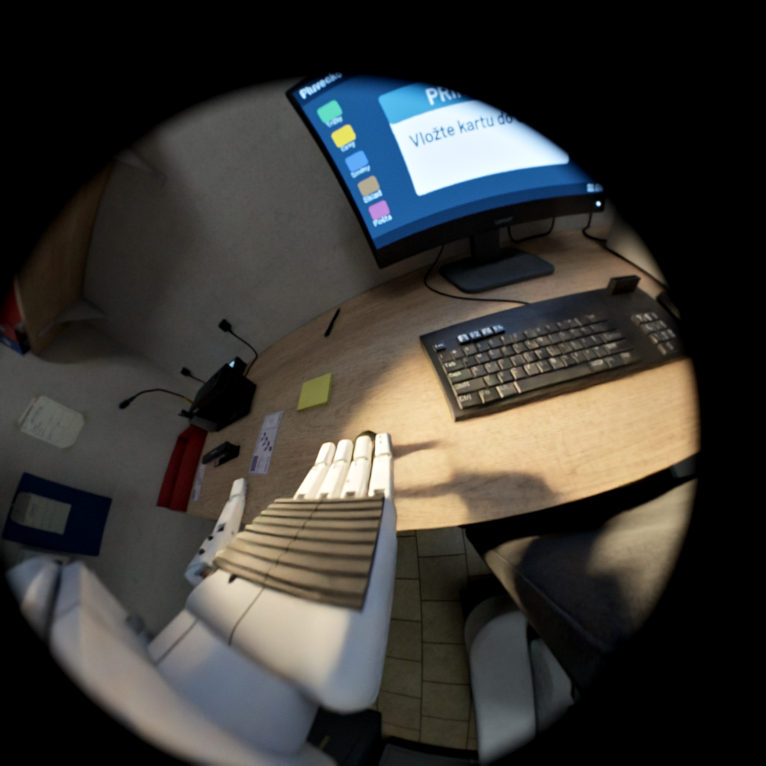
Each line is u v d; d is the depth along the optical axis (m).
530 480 0.138
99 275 0.264
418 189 0.157
